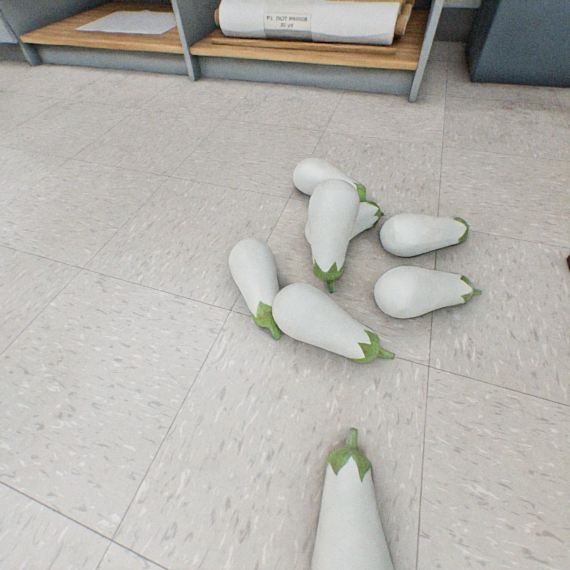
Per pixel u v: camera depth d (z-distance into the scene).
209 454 0.373
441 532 0.319
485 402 0.395
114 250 0.593
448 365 0.427
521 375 0.415
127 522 0.336
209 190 0.698
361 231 0.569
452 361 0.430
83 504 0.347
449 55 1.146
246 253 0.472
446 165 0.718
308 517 0.332
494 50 0.914
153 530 0.330
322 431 0.383
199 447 0.378
